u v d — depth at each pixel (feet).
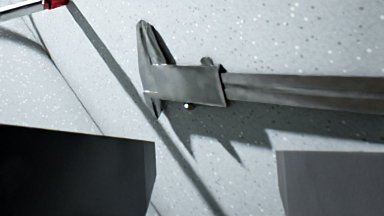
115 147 0.244
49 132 0.178
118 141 0.249
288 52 0.570
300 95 0.561
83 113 1.128
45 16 1.215
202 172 0.794
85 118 1.116
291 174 0.241
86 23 1.021
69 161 0.192
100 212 0.219
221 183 0.757
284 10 0.559
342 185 0.168
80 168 0.202
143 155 0.288
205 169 0.785
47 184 0.174
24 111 1.074
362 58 0.490
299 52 0.556
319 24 0.523
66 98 1.151
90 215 0.208
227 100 0.678
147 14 0.810
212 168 0.767
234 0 0.624
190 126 0.789
